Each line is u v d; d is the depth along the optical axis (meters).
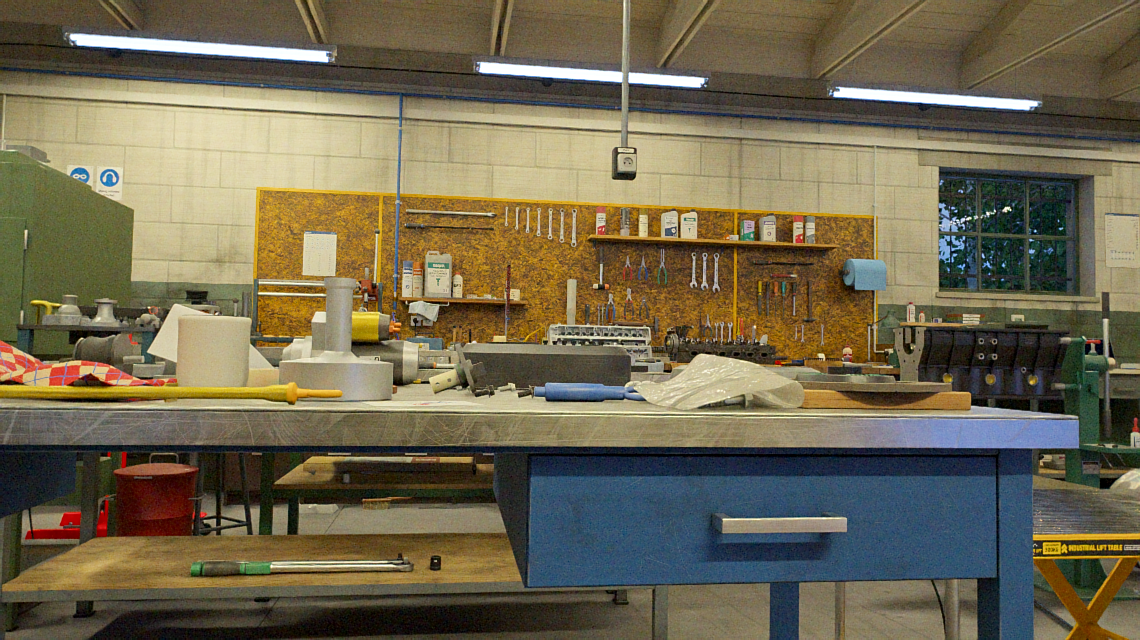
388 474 3.370
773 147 6.121
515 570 2.519
